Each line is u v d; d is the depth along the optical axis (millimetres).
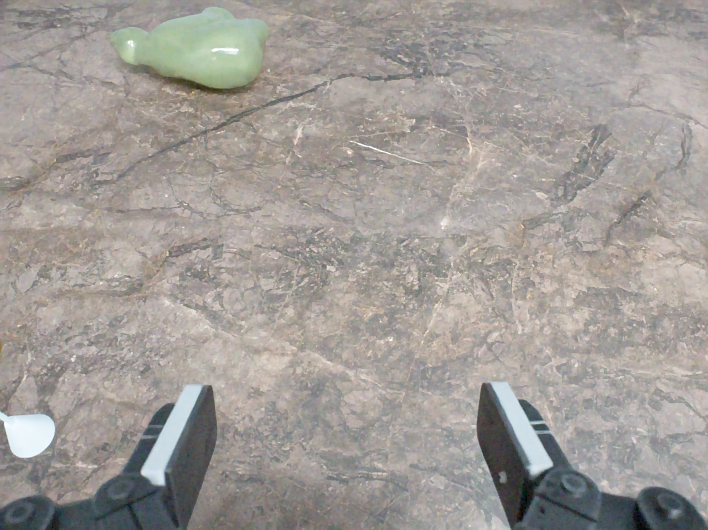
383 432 245
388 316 288
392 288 300
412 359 271
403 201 347
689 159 392
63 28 482
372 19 514
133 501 97
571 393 262
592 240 332
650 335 287
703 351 281
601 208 351
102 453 233
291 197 345
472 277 308
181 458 114
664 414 256
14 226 319
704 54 504
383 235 327
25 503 94
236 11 515
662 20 548
